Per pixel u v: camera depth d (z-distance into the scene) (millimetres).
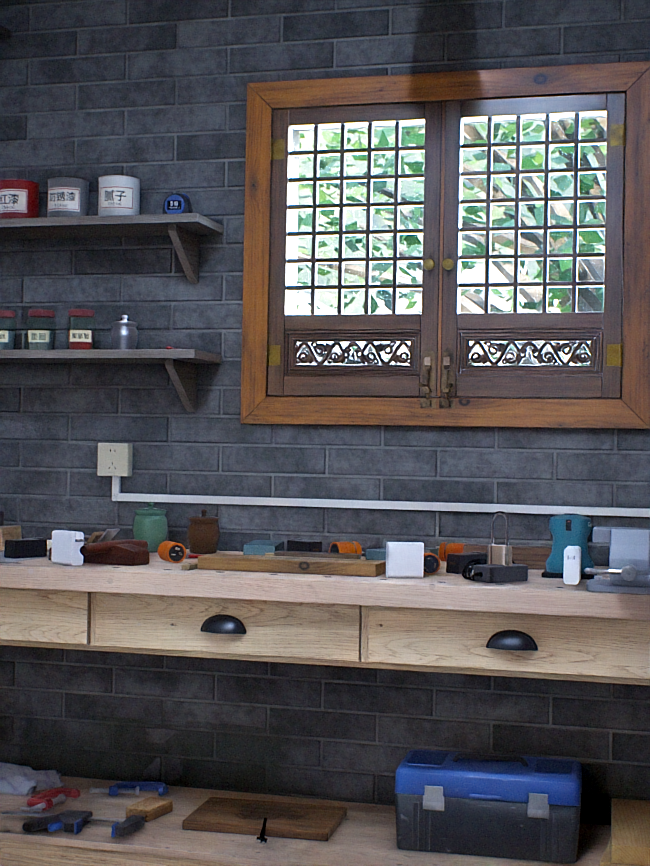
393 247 3366
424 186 3342
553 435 3270
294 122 3434
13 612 2981
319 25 3446
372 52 3408
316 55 3446
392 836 3008
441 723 3330
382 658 2759
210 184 3515
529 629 2682
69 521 3603
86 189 3491
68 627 2945
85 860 2937
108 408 3579
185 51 3542
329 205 3413
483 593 2651
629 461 3222
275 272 3440
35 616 2966
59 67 3636
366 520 3389
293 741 3429
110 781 3452
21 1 3669
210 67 3521
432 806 2882
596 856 2887
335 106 3418
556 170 3264
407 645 2746
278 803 3187
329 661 2803
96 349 3592
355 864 2799
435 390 3325
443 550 3219
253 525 3467
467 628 2714
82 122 3615
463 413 3306
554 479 3272
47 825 3007
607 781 3221
